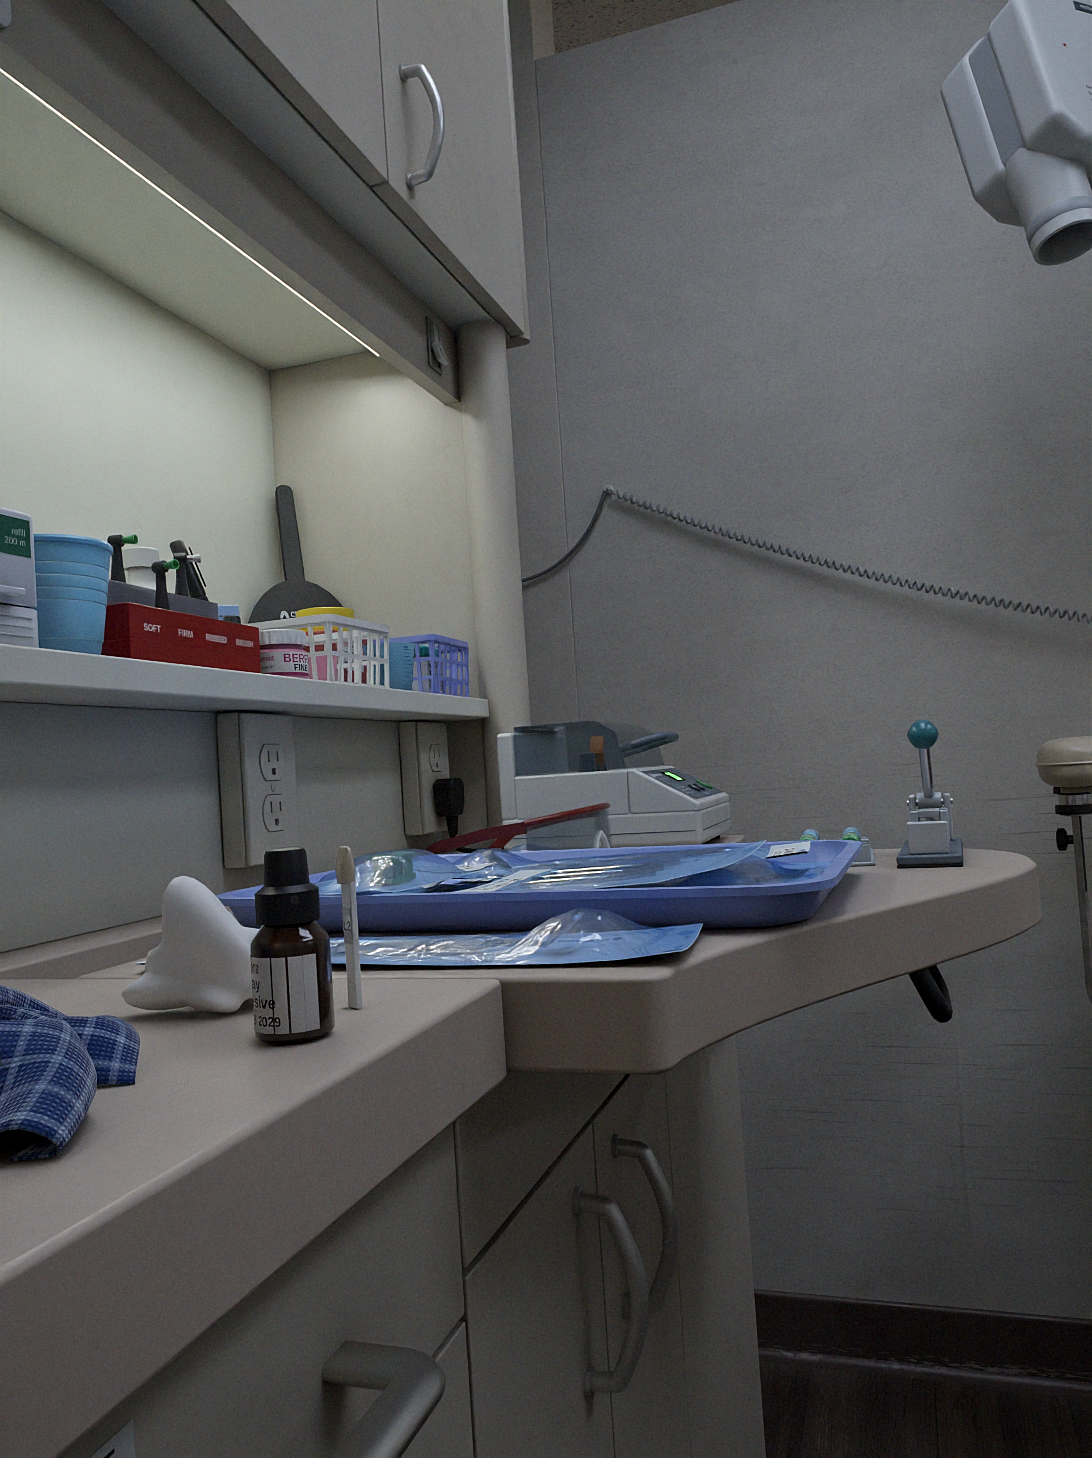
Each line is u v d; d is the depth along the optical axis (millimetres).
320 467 1238
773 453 1722
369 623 926
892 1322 1636
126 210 895
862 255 1682
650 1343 702
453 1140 434
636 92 1803
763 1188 1710
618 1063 418
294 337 1171
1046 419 1595
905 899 576
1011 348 1612
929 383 1648
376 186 888
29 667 541
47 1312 198
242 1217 256
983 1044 1610
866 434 1676
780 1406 1564
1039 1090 1585
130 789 708
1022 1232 1589
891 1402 1556
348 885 390
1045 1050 1583
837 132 1697
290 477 1250
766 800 1717
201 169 746
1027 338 1605
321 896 579
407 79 929
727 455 1745
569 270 1836
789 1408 1557
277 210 841
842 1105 1673
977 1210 1609
